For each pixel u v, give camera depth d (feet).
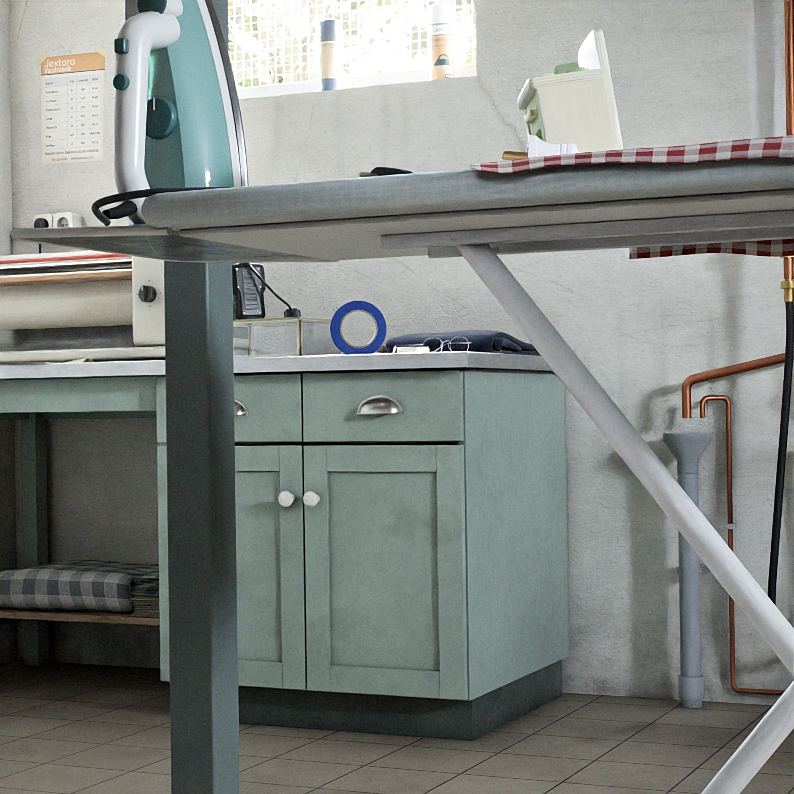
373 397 11.328
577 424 13.038
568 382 4.696
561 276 13.091
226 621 6.344
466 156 13.421
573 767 10.392
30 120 15.183
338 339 11.848
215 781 6.254
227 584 6.355
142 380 12.200
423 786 9.936
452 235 4.792
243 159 5.535
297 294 14.055
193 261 5.952
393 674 11.277
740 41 12.507
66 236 4.947
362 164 13.803
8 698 13.201
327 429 11.481
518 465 12.045
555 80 4.743
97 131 14.880
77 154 14.969
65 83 15.021
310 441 11.537
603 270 12.949
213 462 6.275
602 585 12.955
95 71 14.888
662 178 4.071
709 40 12.604
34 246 15.167
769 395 12.421
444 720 11.336
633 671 12.854
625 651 12.880
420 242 4.833
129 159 5.199
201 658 6.268
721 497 12.570
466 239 4.774
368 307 11.893
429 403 11.165
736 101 12.520
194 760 6.281
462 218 4.481
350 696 11.629
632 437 4.627
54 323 13.829
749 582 4.497
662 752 10.798
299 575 11.571
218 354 6.321
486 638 11.413
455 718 11.303
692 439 12.249
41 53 15.132
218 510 6.303
